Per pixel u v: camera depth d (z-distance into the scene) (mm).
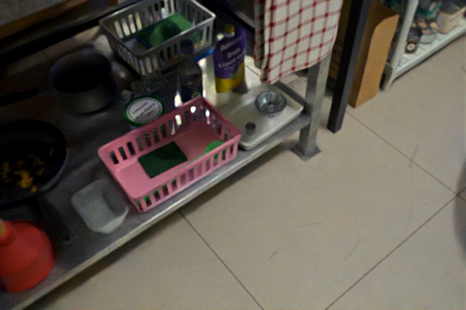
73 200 1086
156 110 1189
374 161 1347
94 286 1123
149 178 1118
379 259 1155
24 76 1359
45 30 1759
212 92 1305
